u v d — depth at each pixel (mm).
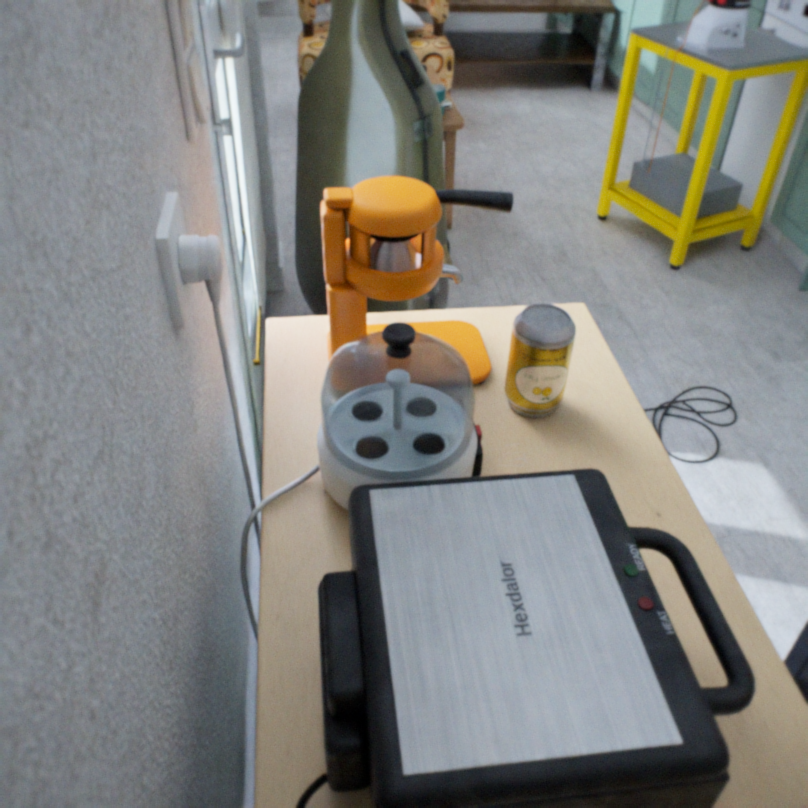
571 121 4019
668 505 764
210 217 903
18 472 292
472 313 1023
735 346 2486
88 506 375
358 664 504
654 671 489
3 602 272
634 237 3046
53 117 359
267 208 2494
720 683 617
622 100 2850
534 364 808
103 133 446
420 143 1989
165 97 656
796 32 2694
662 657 497
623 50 4127
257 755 565
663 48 2613
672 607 672
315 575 690
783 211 2834
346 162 2041
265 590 676
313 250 2289
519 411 863
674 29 2709
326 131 2044
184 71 721
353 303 844
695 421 2191
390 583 535
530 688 477
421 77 1977
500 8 4071
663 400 2266
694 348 2472
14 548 284
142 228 534
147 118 575
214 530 780
